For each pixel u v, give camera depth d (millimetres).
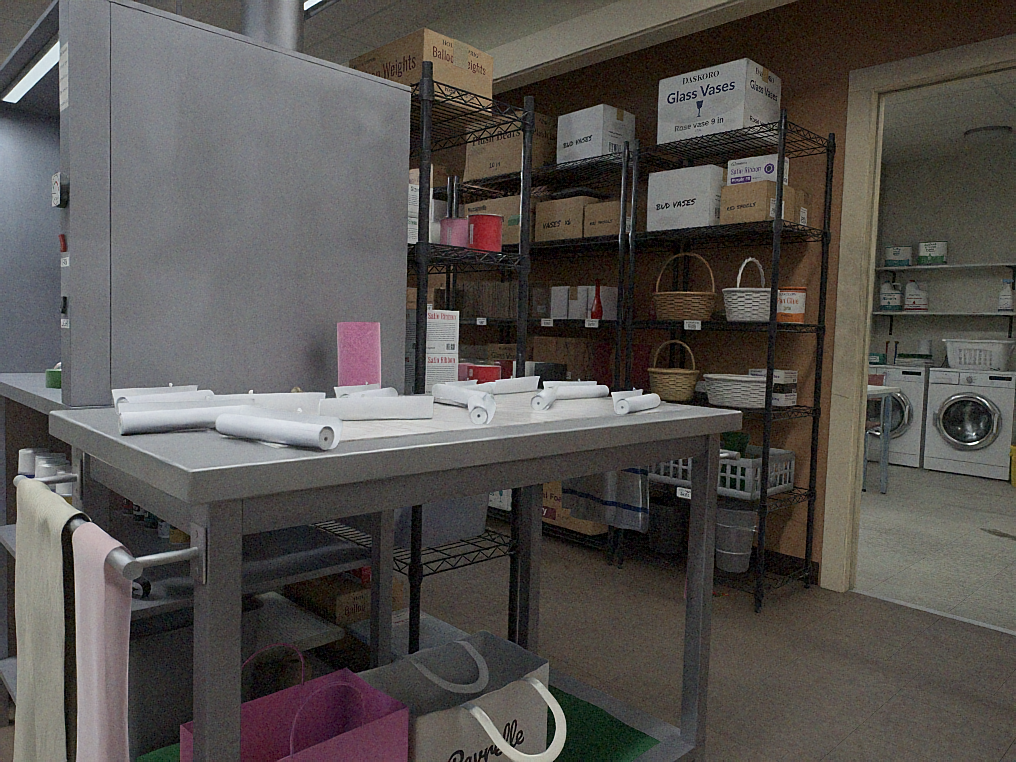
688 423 1333
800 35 3159
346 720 1136
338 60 4604
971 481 5664
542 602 2852
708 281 3503
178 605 1386
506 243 3833
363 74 1528
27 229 1871
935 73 2773
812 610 2856
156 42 1250
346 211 1521
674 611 2801
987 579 3301
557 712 1148
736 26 3374
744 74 2858
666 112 3110
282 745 1065
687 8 2827
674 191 3101
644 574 3224
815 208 3127
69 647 984
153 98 1252
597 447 1158
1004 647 2561
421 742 1081
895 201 6793
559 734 1122
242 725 1018
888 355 6863
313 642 1976
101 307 1218
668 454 1366
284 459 795
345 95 1503
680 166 3445
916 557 3606
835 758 1848
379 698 1064
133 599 1384
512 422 1149
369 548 1832
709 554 1472
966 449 5849
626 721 1574
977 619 2815
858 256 2988
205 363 1342
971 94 4870
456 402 1338
